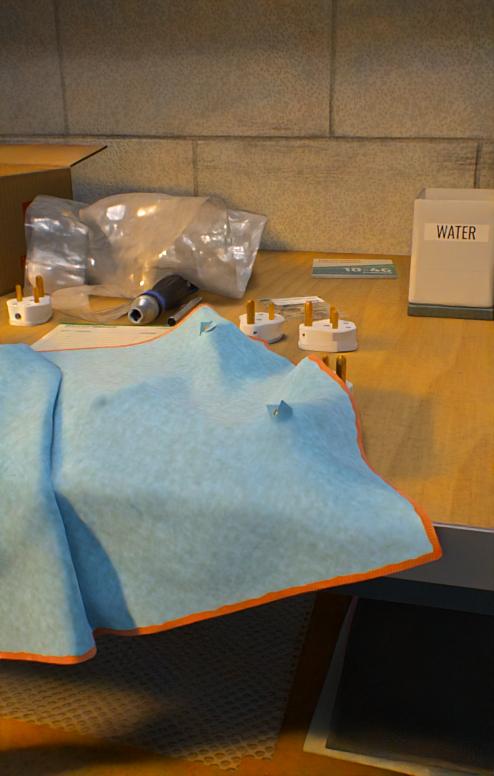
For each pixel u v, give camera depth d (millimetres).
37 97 1189
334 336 681
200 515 433
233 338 631
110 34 1132
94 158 1200
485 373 634
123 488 442
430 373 634
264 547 429
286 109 1109
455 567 410
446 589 460
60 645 460
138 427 462
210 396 577
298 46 1078
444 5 1020
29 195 915
